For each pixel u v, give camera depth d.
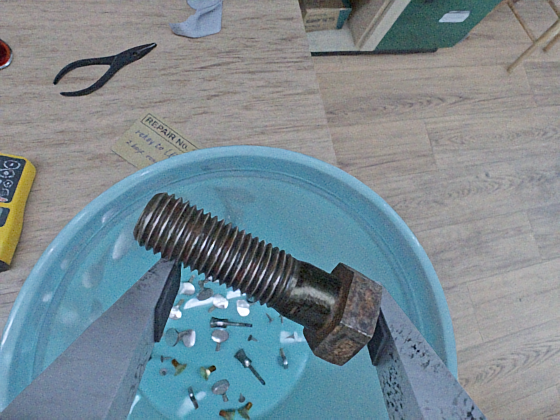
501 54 1.812
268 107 0.595
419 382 0.113
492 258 1.545
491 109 1.719
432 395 0.110
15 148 0.487
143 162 0.522
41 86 0.512
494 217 1.593
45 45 0.525
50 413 0.084
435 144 1.593
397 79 1.614
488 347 1.452
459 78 1.708
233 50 0.600
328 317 0.137
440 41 1.524
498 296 1.514
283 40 0.629
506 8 1.892
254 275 0.132
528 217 1.641
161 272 0.138
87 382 0.093
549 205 1.688
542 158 1.738
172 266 0.143
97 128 0.519
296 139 0.596
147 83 0.552
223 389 0.476
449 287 1.463
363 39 1.424
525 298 1.546
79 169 0.502
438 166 1.573
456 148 1.618
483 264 1.527
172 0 0.591
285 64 0.620
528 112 1.777
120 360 0.100
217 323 0.483
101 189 0.504
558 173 1.744
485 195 1.605
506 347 1.473
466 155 1.624
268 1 0.638
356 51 1.555
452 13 1.348
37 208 0.479
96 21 0.551
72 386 0.091
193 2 0.596
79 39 0.539
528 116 1.772
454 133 1.633
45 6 0.536
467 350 1.425
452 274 1.479
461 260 1.504
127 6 0.569
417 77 1.645
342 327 0.130
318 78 1.509
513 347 1.481
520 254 1.587
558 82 1.876
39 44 0.523
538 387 1.473
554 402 1.477
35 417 0.083
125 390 0.101
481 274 1.515
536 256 1.607
